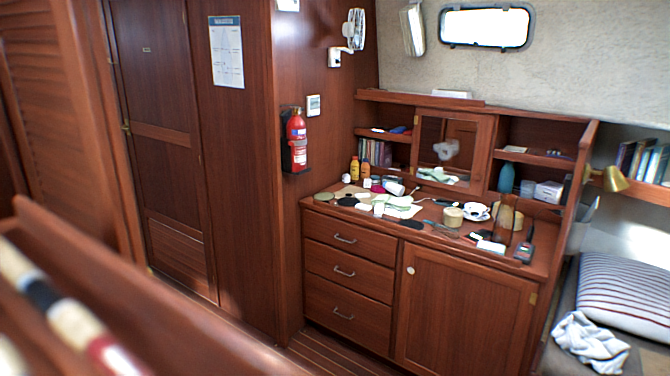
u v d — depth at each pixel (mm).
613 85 1424
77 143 736
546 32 1523
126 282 396
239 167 1881
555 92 1588
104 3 2182
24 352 346
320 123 1940
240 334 309
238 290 2197
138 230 767
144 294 376
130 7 2053
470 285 1493
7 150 914
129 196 737
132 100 2309
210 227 2172
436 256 1542
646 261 1710
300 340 2118
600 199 1844
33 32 721
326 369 1931
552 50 1533
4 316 391
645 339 1317
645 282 1429
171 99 2065
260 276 2032
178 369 331
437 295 1596
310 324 2231
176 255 2522
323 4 1766
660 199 1464
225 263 2199
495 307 1457
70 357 342
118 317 392
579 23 1429
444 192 1987
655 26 1261
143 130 2318
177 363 337
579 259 1817
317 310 2067
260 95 1659
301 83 1760
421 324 1688
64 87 709
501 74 1727
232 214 2025
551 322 1539
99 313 398
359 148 2260
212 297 2386
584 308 1379
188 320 335
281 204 1776
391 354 1861
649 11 1260
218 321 323
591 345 1235
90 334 335
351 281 1857
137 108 2301
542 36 1540
